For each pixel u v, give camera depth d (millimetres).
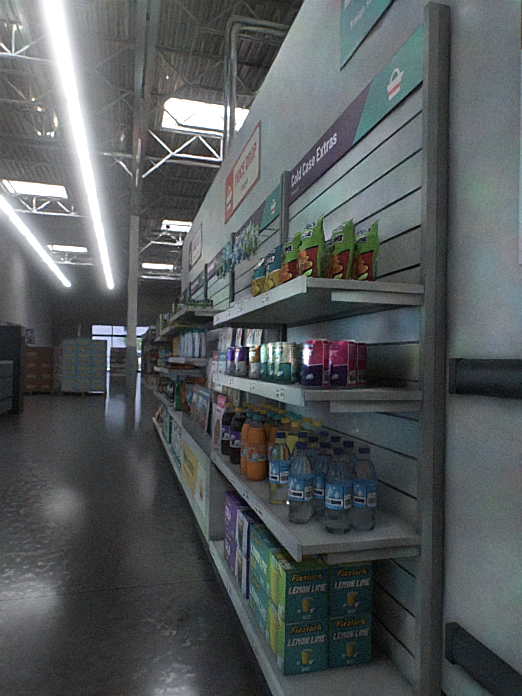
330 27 2035
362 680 1310
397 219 1416
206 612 1895
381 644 1450
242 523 1814
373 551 1202
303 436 1502
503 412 1059
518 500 1014
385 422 1456
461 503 1184
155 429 6624
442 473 1242
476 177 1158
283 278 1388
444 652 1233
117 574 2212
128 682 1479
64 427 6721
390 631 1415
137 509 3161
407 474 1337
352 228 1241
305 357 1219
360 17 1752
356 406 1194
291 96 2510
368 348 1568
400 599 1357
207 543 2436
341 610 1367
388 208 1467
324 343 1212
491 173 1110
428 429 1233
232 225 3861
